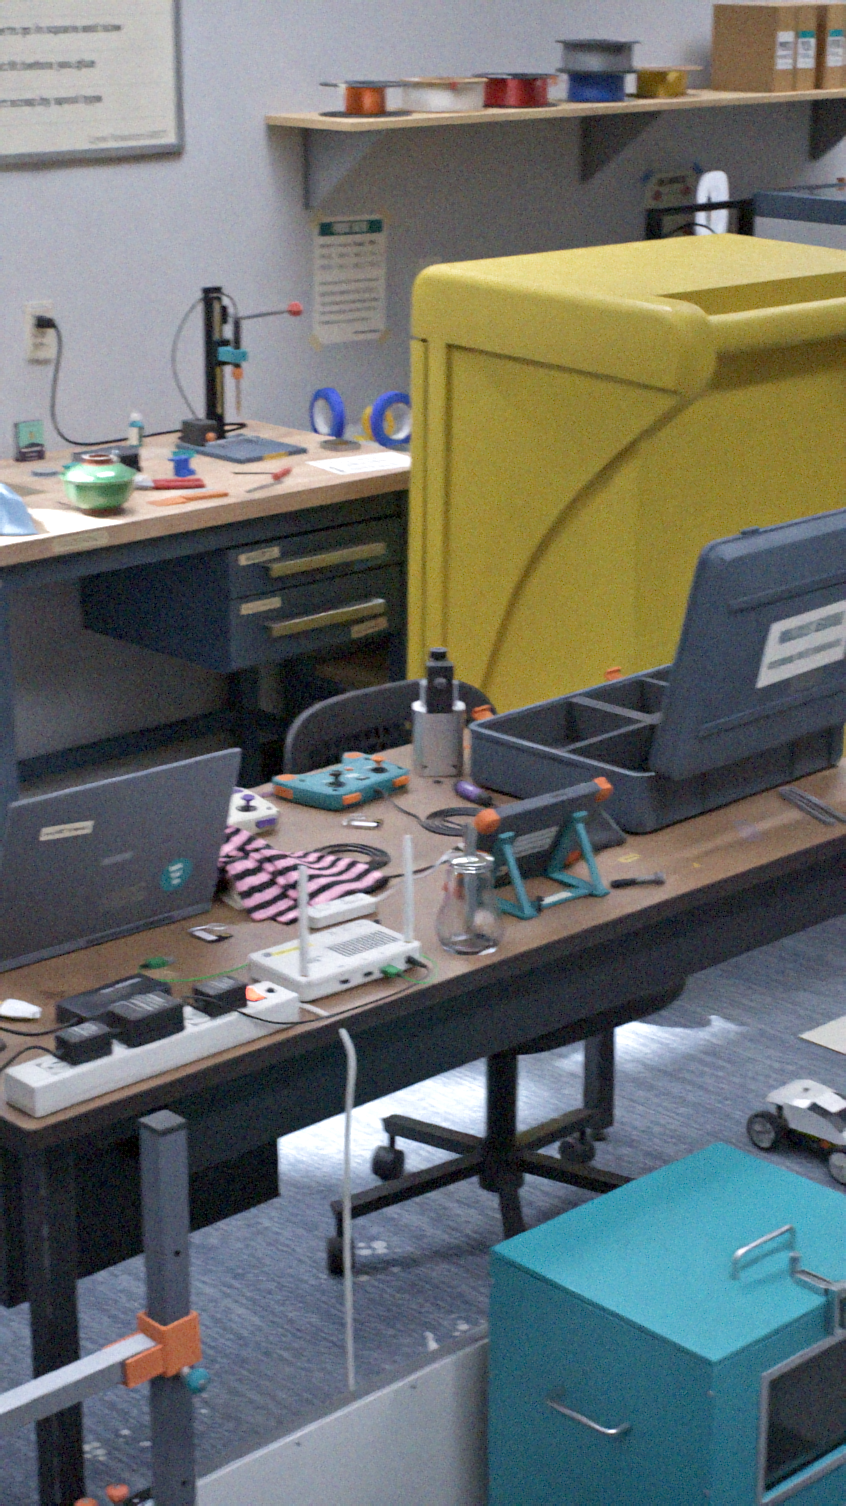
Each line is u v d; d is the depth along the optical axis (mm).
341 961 3014
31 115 5254
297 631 5202
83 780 5727
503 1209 3840
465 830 3092
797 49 6446
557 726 3826
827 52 6524
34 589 5523
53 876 3028
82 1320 3763
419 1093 4494
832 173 7048
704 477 4656
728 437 4674
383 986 3022
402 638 5459
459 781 3677
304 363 5904
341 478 5212
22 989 3009
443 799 3663
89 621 5470
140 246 5519
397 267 6035
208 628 5175
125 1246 3047
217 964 3083
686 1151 4286
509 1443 3040
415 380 4835
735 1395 2800
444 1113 4419
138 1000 2800
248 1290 3847
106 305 5491
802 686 3573
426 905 3270
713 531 4709
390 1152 4172
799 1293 2896
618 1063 4615
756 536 3378
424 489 4883
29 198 5302
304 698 6029
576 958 3242
